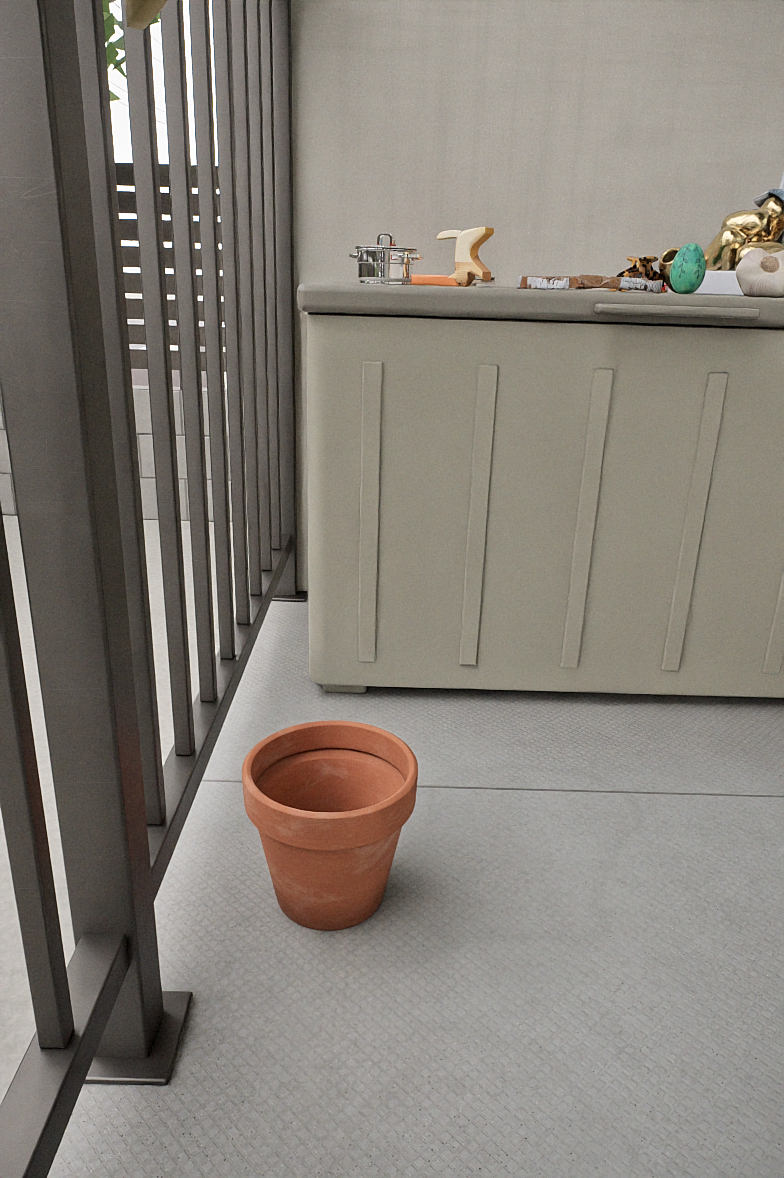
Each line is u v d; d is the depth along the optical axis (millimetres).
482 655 1111
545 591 1079
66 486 454
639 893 793
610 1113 581
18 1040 1252
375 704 1128
